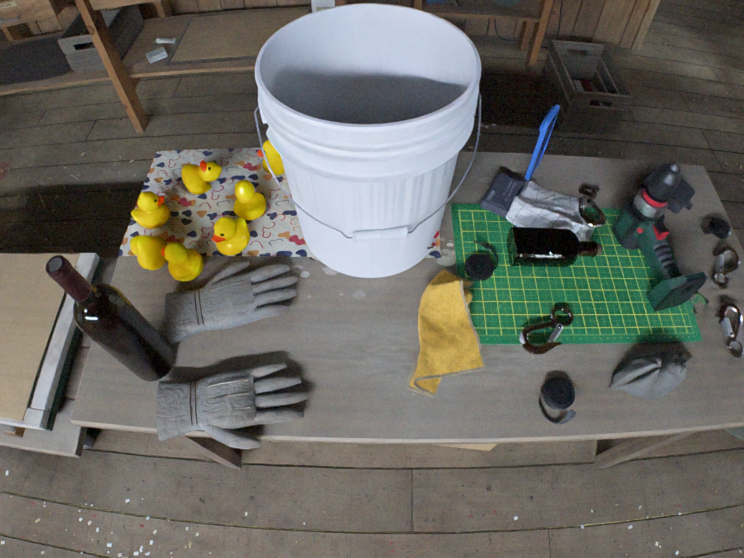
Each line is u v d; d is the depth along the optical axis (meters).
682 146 2.124
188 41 2.088
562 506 1.300
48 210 1.922
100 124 2.222
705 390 0.711
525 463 1.373
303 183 0.659
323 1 2.028
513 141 2.107
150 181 0.961
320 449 1.404
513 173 0.965
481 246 0.863
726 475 1.314
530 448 1.397
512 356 0.752
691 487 1.303
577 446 1.395
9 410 1.009
